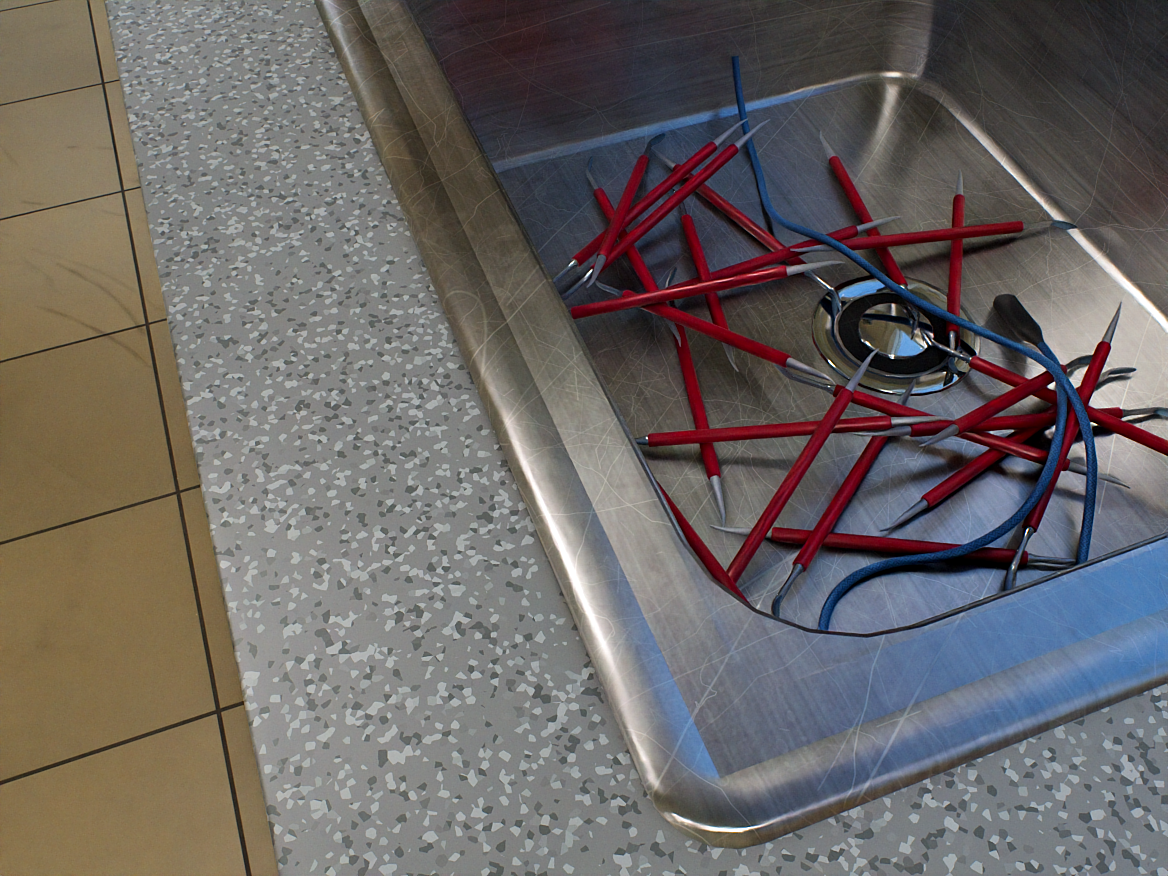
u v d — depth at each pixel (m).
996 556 0.514
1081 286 0.632
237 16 0.502
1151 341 0.605
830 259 0.648
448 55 0.637
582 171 0.700
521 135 0.696
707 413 0.576
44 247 1.768
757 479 0.550
